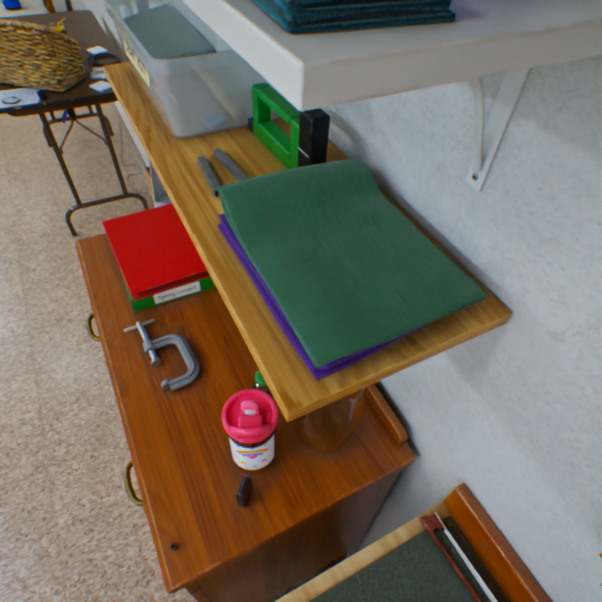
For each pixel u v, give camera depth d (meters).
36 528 1.418
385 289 0.436
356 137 0.625
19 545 1.384
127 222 1.022
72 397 1.735
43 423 1.657
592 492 0.447
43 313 2.010
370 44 0.180
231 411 0.631
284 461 0.727
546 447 0.485
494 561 0.620
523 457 0.525
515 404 0.508
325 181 0.525
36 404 1.708
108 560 1.368
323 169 0.538
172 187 0.585
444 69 0.195
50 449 1.593
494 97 0.402
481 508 0.634
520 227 0.422
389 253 0.472
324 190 0.520
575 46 0.224
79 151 2.945
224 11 0.212
